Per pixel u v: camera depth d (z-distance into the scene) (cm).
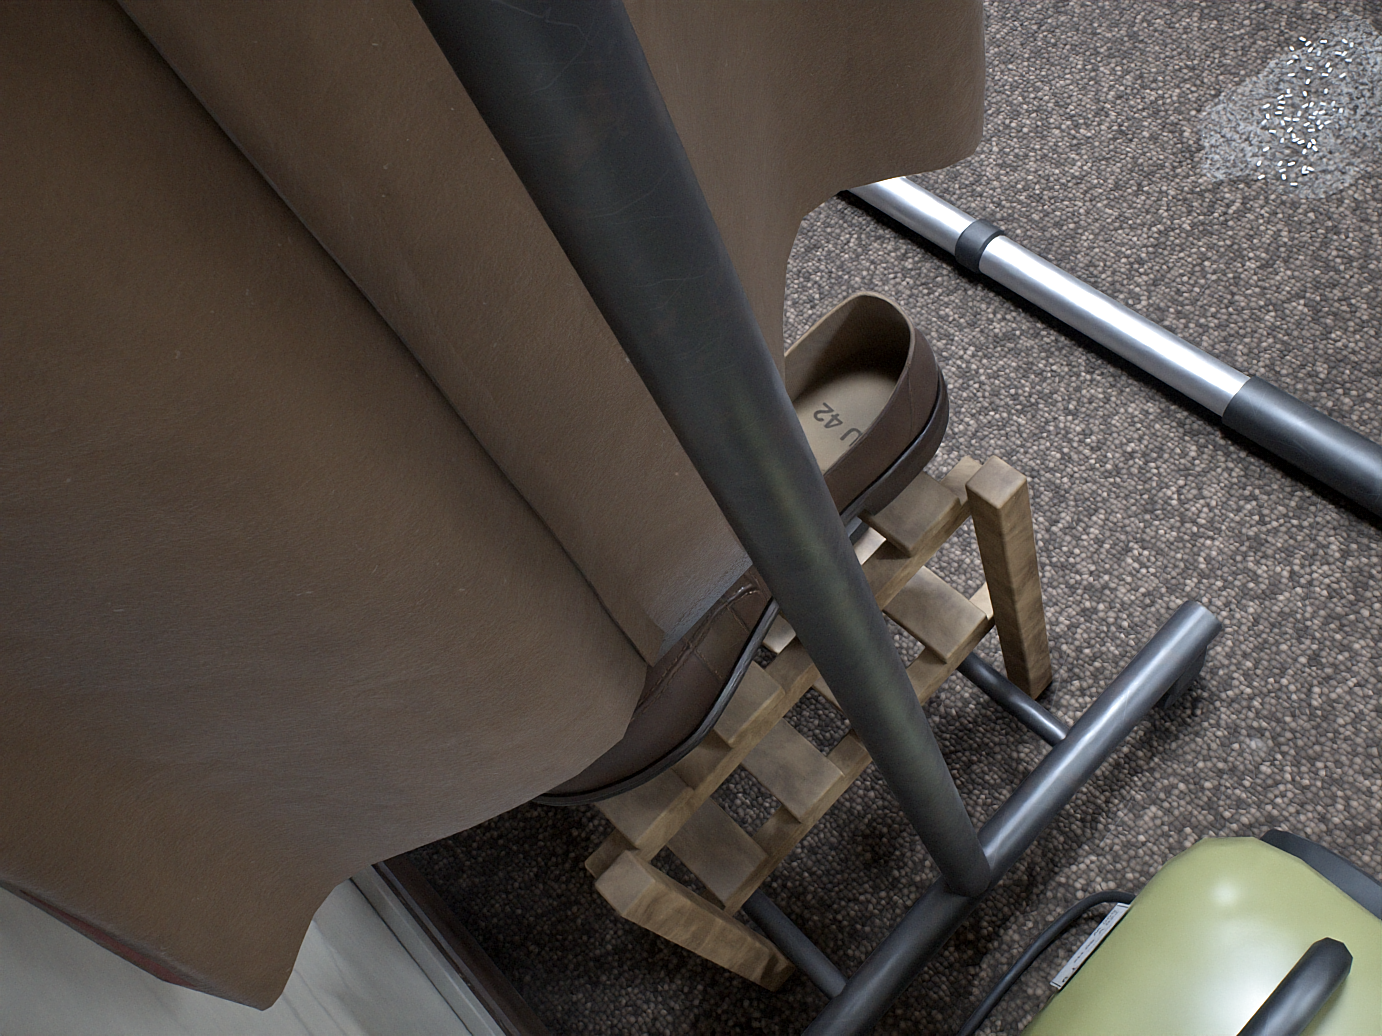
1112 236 104.3
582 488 39.4
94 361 23.6
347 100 26.2
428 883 96.2
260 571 30.1
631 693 46.6
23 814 34.5
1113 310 97.5
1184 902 64.6
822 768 78.5
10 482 25.2
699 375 25.7
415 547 32.1
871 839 89.5
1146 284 101.7
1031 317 103.2
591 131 19.8
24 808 34.5
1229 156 104.5
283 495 28.4
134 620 30.7
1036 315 103.1
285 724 36.8
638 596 45.7
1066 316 99.6
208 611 30.9
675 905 64.0
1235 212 102.3
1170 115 107.6
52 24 20.1
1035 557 71.9
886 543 66.9
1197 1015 61.7
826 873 89.3
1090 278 103.2
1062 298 99.4
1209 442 95.0
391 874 90.4
